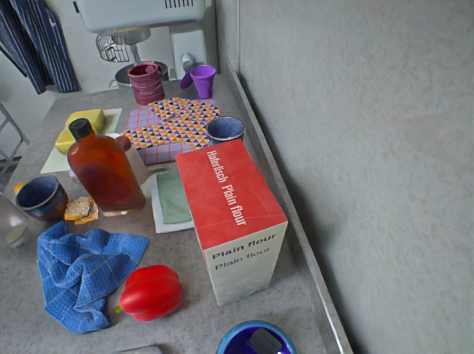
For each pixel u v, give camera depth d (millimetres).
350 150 293
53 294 379
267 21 500
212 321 358
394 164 223
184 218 460
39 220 457
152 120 698
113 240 448
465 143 152
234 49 904
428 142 181
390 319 254
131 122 695
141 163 524
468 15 134
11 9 1098
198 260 425
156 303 322
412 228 210
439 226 181
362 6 224
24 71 1340
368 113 249
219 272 266
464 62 143
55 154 619
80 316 349
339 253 357
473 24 133
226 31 1009
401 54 192
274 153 619
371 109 243
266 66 563
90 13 796
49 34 1165
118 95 813
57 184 457
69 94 1515
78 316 350
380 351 277
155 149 614
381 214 252
